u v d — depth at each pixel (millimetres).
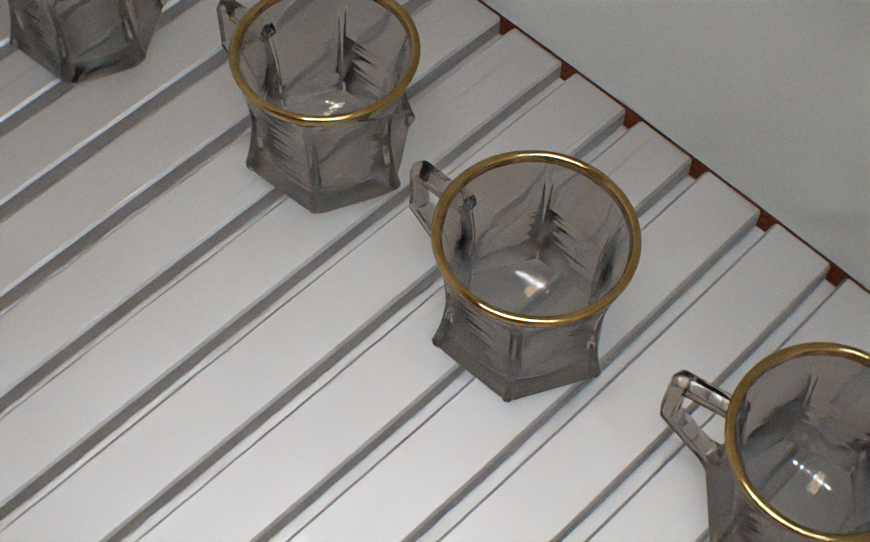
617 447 556
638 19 601
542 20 658
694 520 538
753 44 554
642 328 592
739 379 586
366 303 592
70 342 581
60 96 655
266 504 541
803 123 561
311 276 613
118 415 564
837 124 545
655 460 565
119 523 536
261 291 594
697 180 629
